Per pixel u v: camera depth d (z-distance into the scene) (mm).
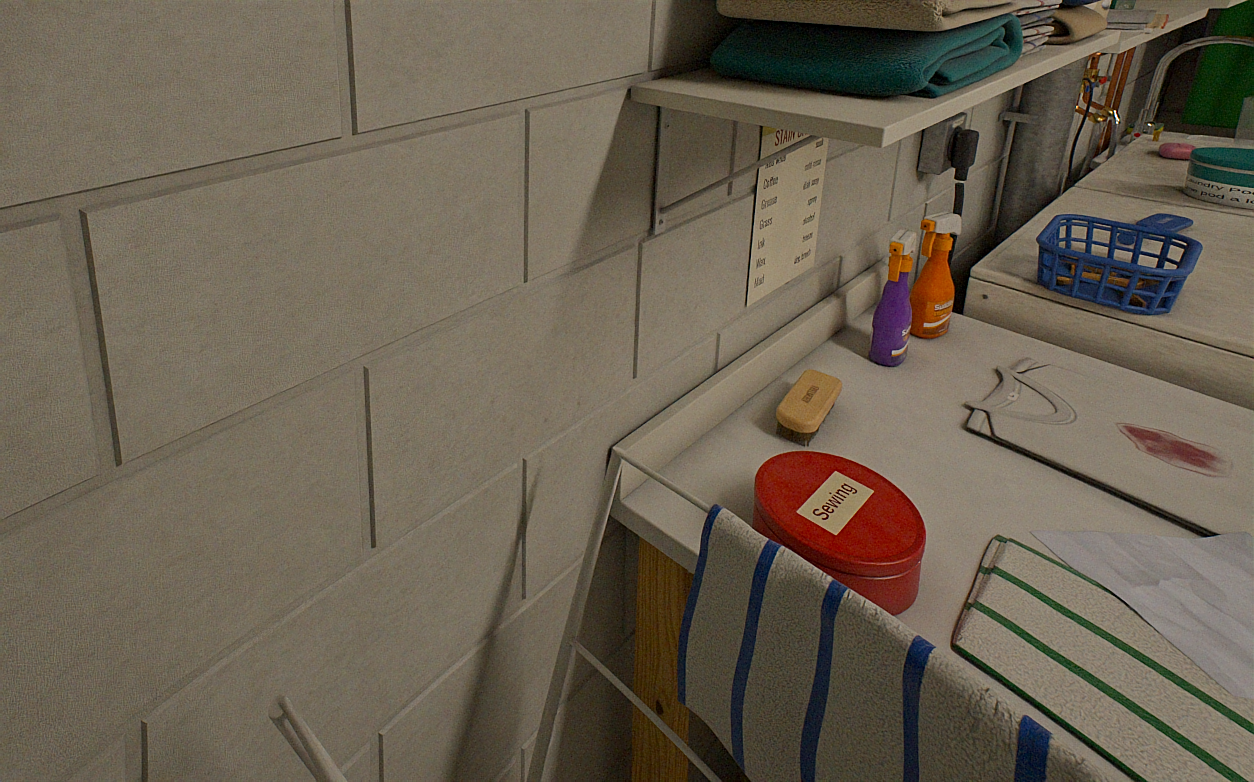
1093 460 1067
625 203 906
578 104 809
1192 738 780
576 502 957
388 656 776
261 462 626
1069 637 836
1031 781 576
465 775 903
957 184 1562
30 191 471
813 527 859
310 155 602
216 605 625
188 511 590
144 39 498
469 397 782
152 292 535
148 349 542
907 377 1258
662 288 999
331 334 647
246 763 680
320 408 656
